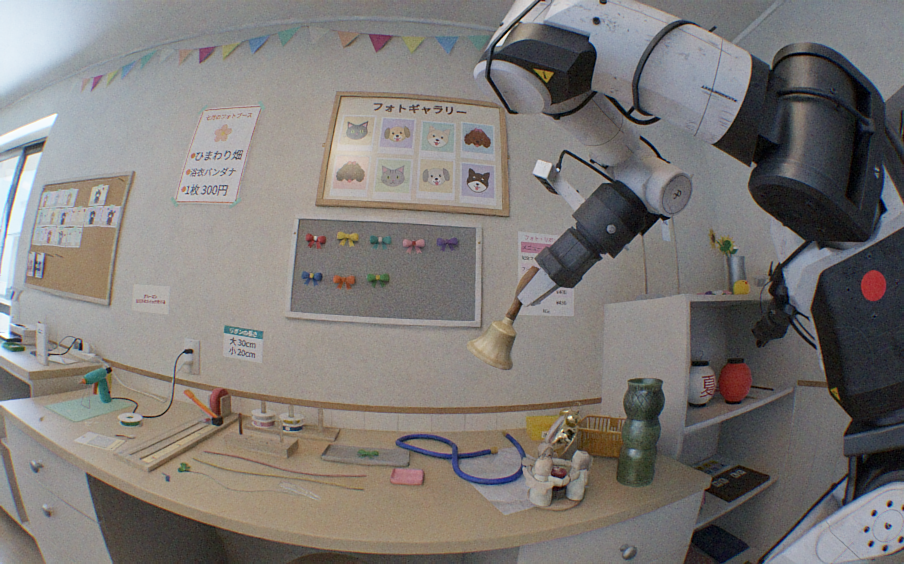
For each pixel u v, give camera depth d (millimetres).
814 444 584
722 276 1207
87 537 273
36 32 543
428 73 1175
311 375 940
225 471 506
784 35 688
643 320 872
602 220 400
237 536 759
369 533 405
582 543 434
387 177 1072
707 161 1310
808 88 129
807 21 548
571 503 481
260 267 974
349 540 382
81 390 607
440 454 740
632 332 920
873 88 92
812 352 701
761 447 814
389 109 1118
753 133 165
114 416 553
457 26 1238
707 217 1248
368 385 958
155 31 979
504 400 1001
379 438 865
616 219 392
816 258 199
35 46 612
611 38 188
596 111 314
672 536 450
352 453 728
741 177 1100
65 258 829
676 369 707
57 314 790
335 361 958
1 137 801
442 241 1038
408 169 1086
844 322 170
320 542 375
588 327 1078
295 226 997
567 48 202
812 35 552
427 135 1117
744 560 591
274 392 913
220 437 666
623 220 390
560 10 196
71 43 765
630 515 438
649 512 457
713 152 1262
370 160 1075
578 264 416
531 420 916
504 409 992
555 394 1024
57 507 266
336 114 1081
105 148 944
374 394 955
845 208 122
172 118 1012
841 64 105
